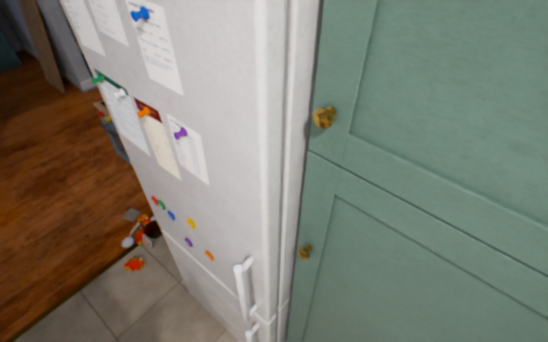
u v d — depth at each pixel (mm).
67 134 2777
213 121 529
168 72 535
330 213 629
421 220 482
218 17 383
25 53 3915
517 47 296
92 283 1805
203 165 653
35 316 1669
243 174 562
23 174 2418
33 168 2466
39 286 1787
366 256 642
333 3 383
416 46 355
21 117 2948
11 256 1919
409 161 444
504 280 442
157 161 835
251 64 391
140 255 1939
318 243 722
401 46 366
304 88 489
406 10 341
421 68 365
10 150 2614
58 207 2194
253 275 837
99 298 1744
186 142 645
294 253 875
